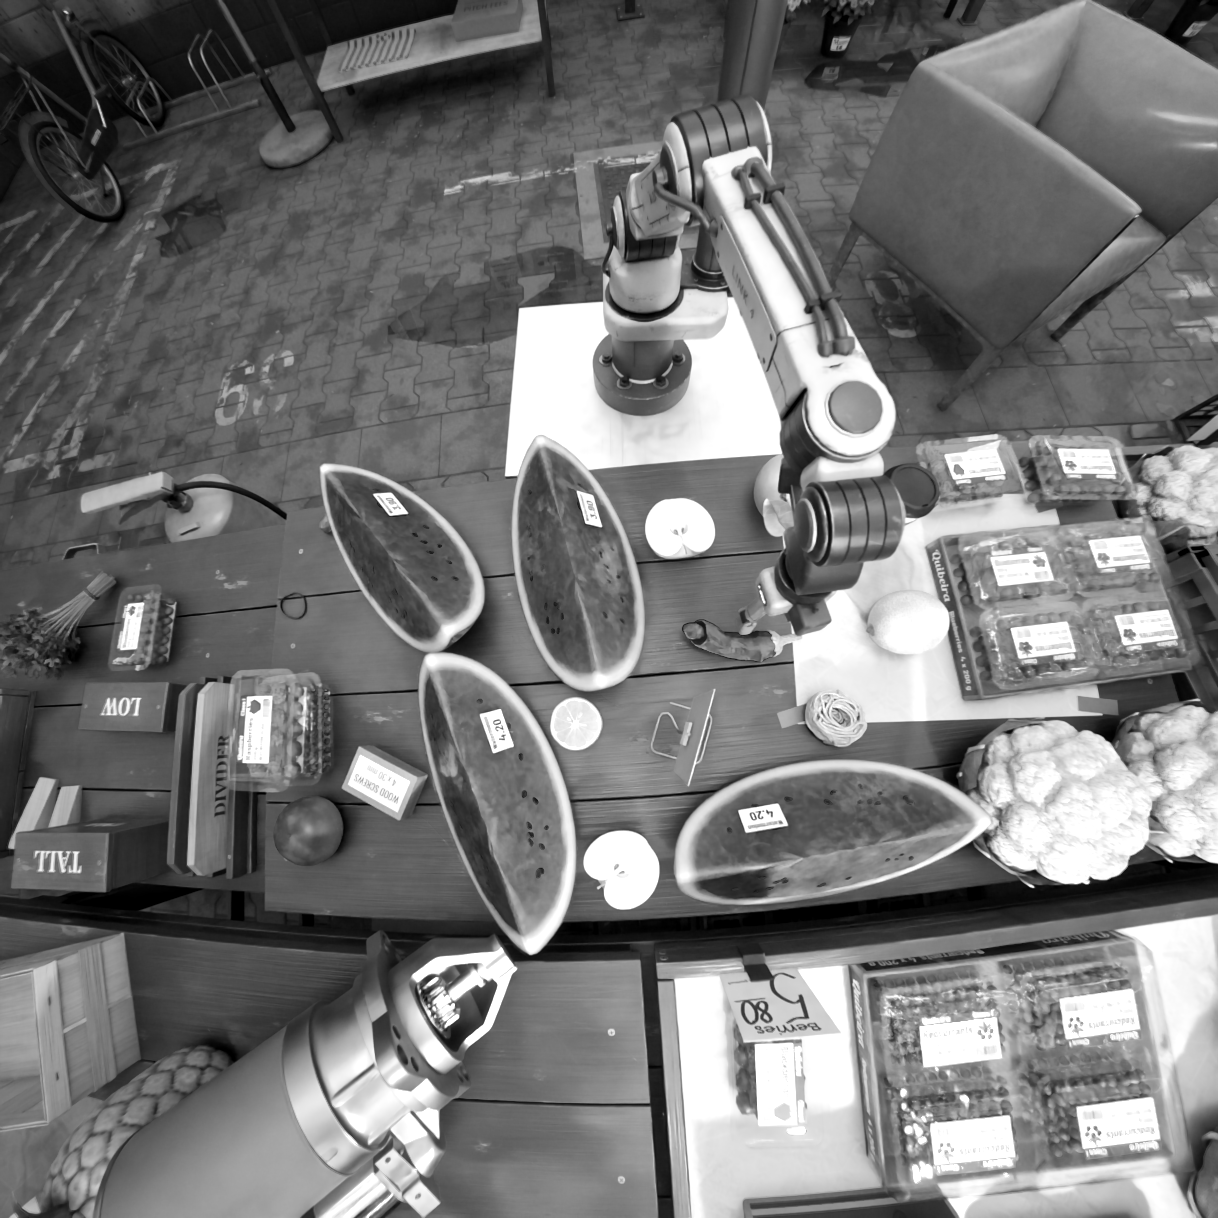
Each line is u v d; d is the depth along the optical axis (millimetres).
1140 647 448
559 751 551
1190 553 482
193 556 723
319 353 1842
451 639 487
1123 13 1939
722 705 543
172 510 975
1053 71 1009
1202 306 1480
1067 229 901
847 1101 396
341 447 1706
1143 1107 321
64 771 658
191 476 1770
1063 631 462
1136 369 1447
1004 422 1453
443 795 514
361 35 2515
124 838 534
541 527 527
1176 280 1518
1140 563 468
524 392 820
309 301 1933
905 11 2081
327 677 603
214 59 2511
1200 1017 372
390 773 530
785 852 404
